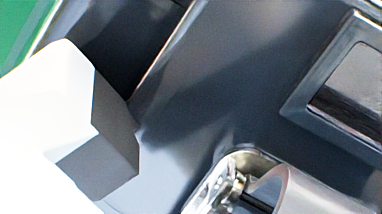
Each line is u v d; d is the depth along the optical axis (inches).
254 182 5.46
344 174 5.71
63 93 4.96
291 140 5.61
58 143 4.50
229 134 5.60
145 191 5.84
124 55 5.72
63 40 5.45
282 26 5.22
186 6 5.31
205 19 5.22
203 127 5.59
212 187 5.63
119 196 5.87
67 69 5.15
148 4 5.54
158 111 5.54
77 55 5.35
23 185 3.33
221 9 5.19
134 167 5.22
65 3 5.62
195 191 5.83
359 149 5.50
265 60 5.34
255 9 5.18
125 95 5.73
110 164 5.17
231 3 5.17
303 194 4.98
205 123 5.57
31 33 6.69
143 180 5.80
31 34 6.60
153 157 5.71
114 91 5.54
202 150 5.67
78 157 5.13
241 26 5.24
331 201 5.06
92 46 5.69
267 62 5.34
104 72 5.78
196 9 5.21
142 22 5.60
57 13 5.67
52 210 3.41
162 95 5.48
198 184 5.80
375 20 5.15
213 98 5.48
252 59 5.34
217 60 5.35
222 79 5.41
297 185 5.00
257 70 5.37
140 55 5.71
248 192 5.47
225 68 5.38
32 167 3.46
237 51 5.32
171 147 5.67
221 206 5.74
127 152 5.24
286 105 5.37
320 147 5.62
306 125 5.43
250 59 5.34
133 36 5.65
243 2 5.16
